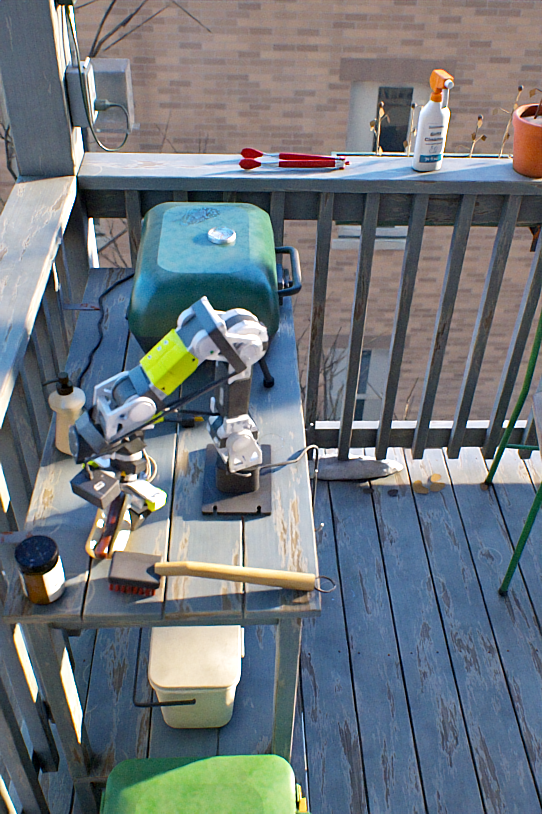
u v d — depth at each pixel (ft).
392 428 8.736
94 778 5.579
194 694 5.493
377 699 6.950
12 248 5.571
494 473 8.771
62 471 5.032
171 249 5.417
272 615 4.327
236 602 4.340
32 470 5.713
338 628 7.475
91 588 4.376
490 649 7.360
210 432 4.701
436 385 8.206
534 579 7.977
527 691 7.057
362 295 7.453
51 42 5.797
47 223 5.854
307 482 5.035
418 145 6.613
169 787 4.887
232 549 4.612
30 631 4.430
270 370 5.875
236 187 6.591
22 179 6.374
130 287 6.642
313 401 8.269
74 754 5.360
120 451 4.348
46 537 4.206
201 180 6.537
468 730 6.765
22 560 4.089
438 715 6.856
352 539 8.285
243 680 6.169
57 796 6.239
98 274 6.775
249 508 4.811
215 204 5.949
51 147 6.300
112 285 6.608
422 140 6.567
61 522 4.720
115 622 4.495
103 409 4.209
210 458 5.119
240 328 4.185
